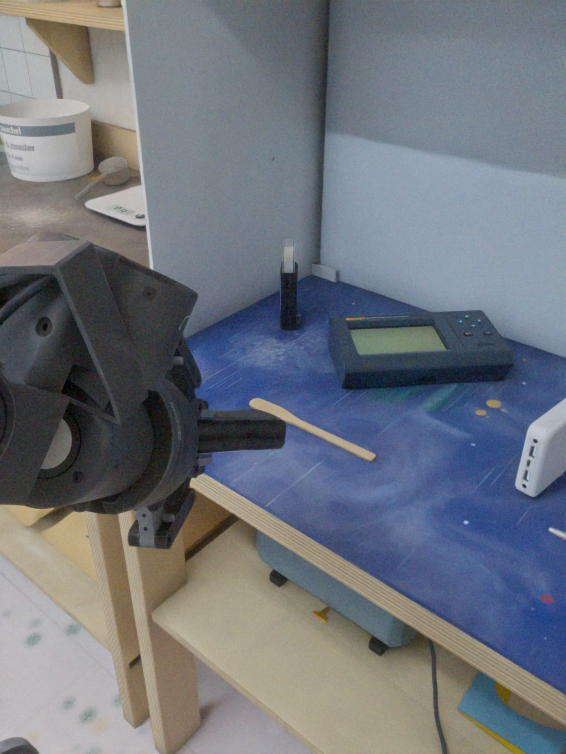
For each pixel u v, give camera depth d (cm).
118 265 27.2
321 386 88.1
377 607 100.2
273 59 92.2
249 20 86.6
